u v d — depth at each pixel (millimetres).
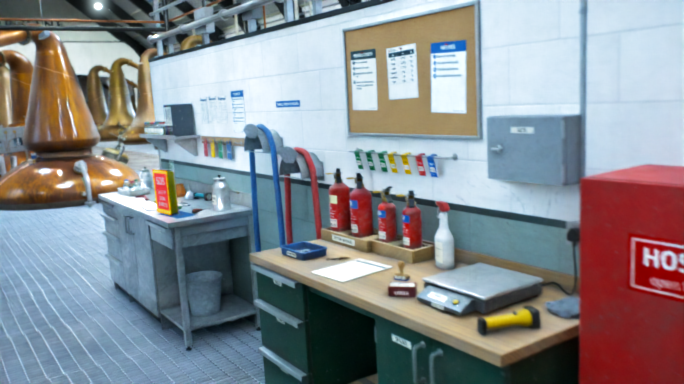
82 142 11512
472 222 2633
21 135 12694
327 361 2823
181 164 5528
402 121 2906
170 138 5019
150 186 5725
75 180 10959
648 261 1631
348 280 2522
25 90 14743
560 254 2282
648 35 1902
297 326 2743
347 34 3173
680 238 1553
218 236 4271
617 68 2000
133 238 4865
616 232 1696
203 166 5097
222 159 4752
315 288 2572
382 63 2970
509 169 2285
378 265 2708
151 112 28841
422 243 2832
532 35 2254
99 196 5537
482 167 2543
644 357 1678
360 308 2397
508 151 2277
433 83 2697
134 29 5470
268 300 3023
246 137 4023
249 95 4221
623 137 2015
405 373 2175
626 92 1986
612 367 1764
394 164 2940
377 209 3183
